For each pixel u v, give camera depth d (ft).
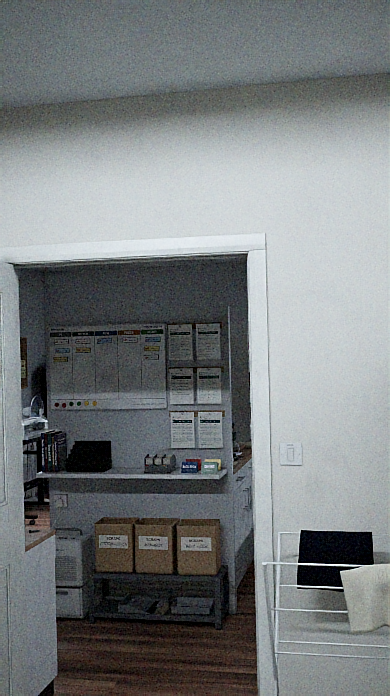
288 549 10.466
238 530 18.502
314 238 10.381
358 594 8.434
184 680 13.796
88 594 16.813
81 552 17.025
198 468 17.054
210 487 17.361
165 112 10.783
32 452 29.040
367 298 10.247
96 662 14.692
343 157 10.301
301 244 10.416
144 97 10.842
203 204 10.681
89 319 17.912
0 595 10.655
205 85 10.501
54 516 18.101
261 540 10.486
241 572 18.772
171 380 17.367
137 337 17.609
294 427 10.444
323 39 9.026
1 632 10.657
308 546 9.927
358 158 10.263
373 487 10.241
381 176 10.205
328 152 10.340
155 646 15.414
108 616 16.733
